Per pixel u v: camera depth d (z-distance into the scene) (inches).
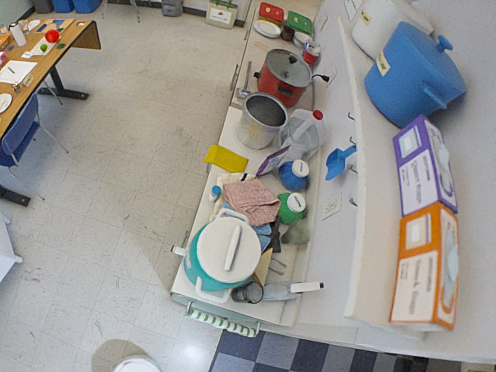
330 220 30.69
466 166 9.99
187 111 84.92
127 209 76.59
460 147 10.51
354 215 25.16
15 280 71.75
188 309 39.42
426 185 11.07
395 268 12.50
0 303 70.11
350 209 26.28
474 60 7.66
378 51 15.96
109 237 74.71
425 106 11.54
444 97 9.81
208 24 99.02
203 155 80.77
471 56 7.84
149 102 85.84
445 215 9.56
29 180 79.03
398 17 11.54
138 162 80.10
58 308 70.11
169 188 78.09
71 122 84.08
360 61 17.04
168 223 75.64
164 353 67.56
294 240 38.11
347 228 26.10
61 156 80.88
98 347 67.82
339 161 26.51
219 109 85.35
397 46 10.51
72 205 76.93
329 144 35.29
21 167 80.22
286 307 34.81
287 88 38.21
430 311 8.73
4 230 67.81
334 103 35.09
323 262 29.74
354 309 12.01
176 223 75.65
